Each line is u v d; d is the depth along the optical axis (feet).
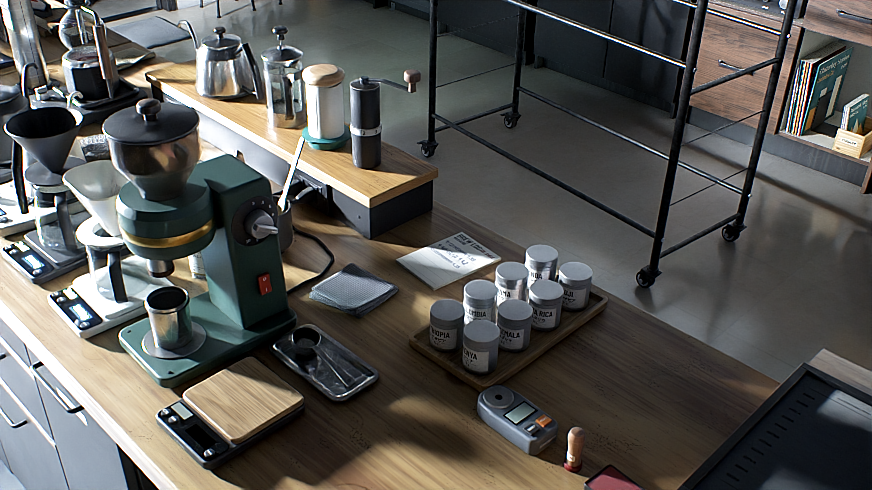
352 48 15.841
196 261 4.681
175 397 3.988
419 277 4.783
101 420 3.970
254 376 3.984
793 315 9.460
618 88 14.298
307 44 15.966
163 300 4.177
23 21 6.476
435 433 3.830
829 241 10.716
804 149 12.255
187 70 6.430
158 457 3.685
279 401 3.852
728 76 8.859
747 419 3.624
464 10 15.748
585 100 14.109
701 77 12.726
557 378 4.143
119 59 7.308
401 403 3.983
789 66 11.719
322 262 4.913
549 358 4.263
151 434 3.794
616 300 4.667
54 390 4.492
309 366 4.171
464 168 12.109
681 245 9.781
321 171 5.185
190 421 3.778
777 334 9.182
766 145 12.648
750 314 9.461
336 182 5.102
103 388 4.028
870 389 3.877
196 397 3.863
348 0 18.118
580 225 10.918
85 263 4.820
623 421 3.913
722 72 12.456
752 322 9.344
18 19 6.445
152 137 3.508
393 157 5.347
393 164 5.272
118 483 4.559
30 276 4.658
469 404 3.985
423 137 12.886
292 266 4.875
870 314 9.501
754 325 9.302
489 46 15.959
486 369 4.103
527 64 15.326
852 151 11.602
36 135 4.666
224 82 5.932
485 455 3.728
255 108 5.901
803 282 9.980
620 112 13.749
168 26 16.506
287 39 16.161
